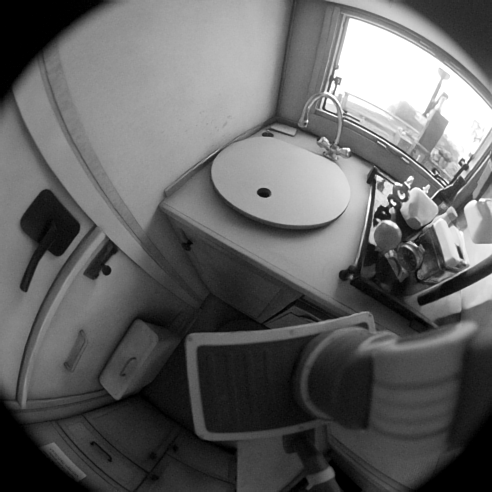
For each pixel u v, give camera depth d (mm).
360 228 405
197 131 365
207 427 137
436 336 56
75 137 133
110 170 231
